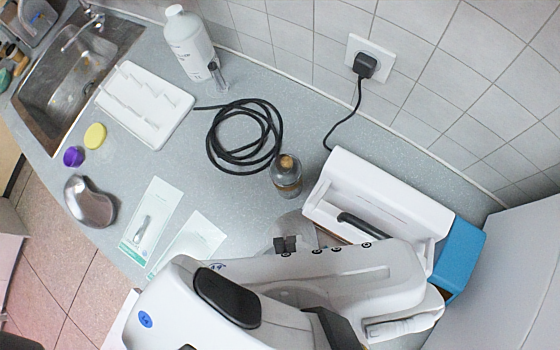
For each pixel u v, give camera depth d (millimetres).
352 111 658
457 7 270
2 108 797
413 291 161
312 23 468
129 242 616
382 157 626
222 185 636
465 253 443
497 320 323
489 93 353
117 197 648
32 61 840
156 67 738
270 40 591
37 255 1542
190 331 99
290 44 566
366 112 640
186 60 610
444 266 442
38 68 849
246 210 618
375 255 206
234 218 615
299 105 671
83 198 654
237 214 617
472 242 447
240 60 718
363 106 625
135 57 758
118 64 759
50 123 887
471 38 296
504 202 565
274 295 166
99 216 638
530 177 427
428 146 599
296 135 653
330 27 453
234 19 582
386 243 219
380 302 160
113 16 825
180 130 679
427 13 310
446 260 444
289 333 106
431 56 375
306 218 502
